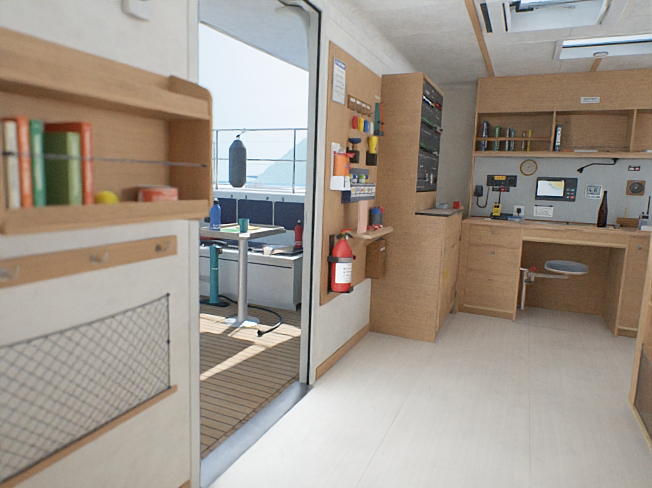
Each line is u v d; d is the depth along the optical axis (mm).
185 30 1324
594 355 2966
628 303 3288
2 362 930
